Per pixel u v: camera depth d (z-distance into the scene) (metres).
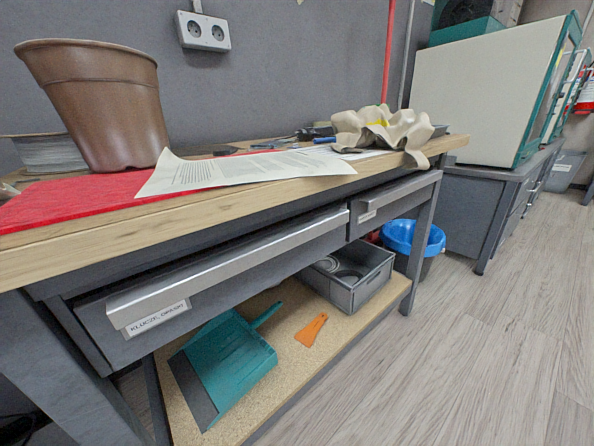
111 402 0.272
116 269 0.233
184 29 0.594
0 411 0.628
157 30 0.591
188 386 0.571
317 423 0.659
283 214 0.355
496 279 1.171
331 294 0.787
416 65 1.158
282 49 0.818
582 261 1.269
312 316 0.756
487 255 1.142
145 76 0.334
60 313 0.222
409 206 0.630
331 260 1.010
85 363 0.248
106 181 0.300
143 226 0.196
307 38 0.866
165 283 0.246
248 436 0.488
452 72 1.055
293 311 0.779
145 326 0.261
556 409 0.662
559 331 0.887
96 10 0.516
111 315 0.213
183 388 0.569
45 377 0.217
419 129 0.425
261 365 0.567
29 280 0.161
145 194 0.233
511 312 0.980
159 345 0.281
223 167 0.346
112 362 0.252
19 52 0.276
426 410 0.675
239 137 0.817
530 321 0.934
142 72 0.329
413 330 0.923
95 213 0.200
